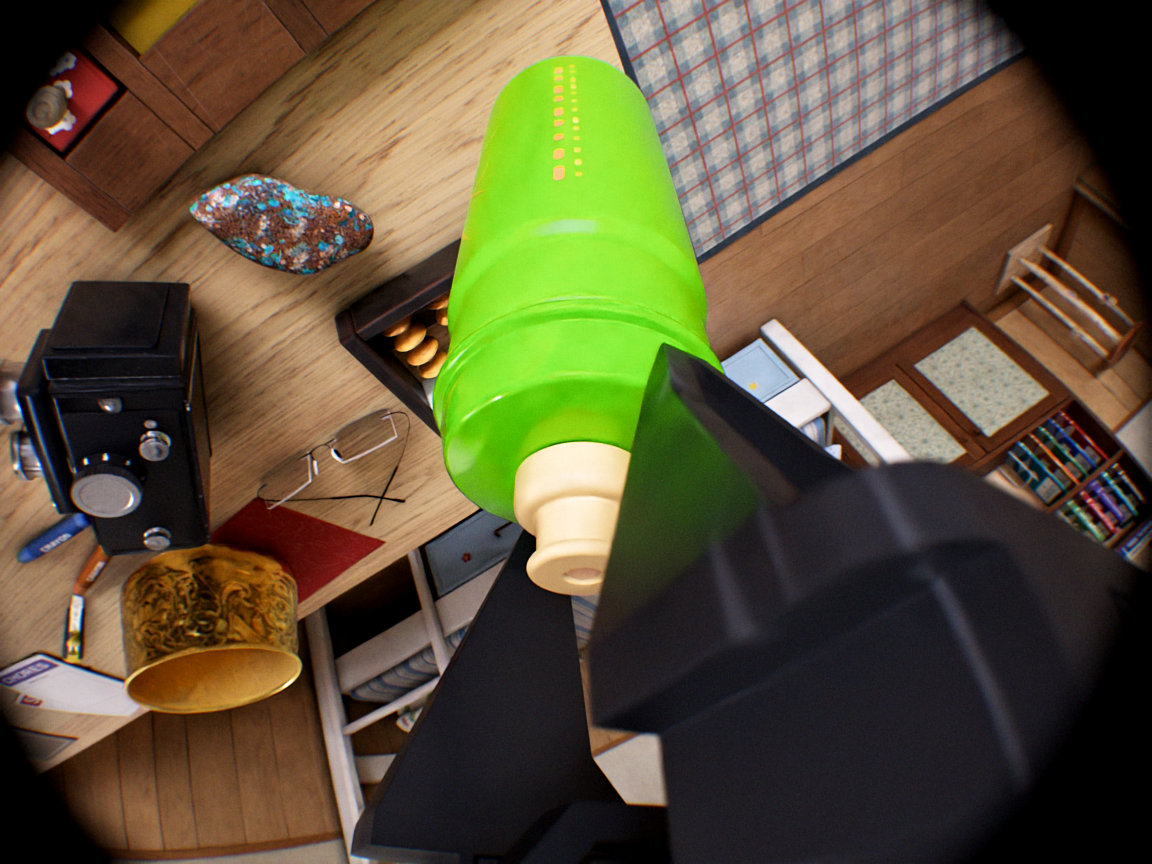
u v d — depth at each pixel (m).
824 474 0.074
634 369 0.102
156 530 0.288
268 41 0.208
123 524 0.277
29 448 0.253
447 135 0.285
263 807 1.413
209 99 0.215
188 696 0.444
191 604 0.385
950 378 2.151
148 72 0.197
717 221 1.392
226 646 0.375
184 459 0.267
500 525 1.896
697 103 1.116
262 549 0.488
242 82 0.216
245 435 0.384
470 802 0.102
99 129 0.203
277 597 0.437
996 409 2.018
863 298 1.942
